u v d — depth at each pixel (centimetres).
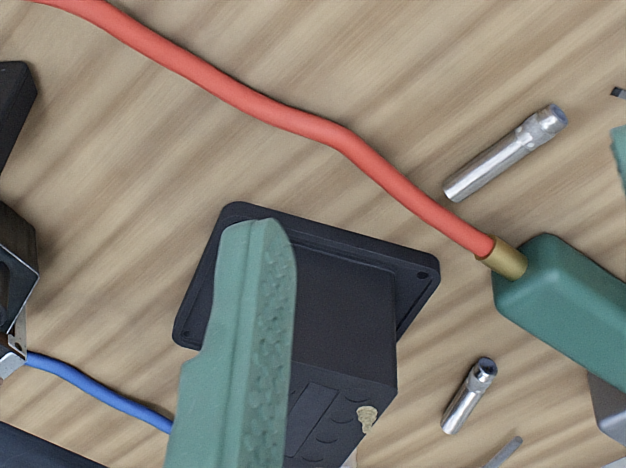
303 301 42.3
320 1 36.4
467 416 52.6
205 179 43.5
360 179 42.6
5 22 38.4
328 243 44.2
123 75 39.8
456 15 36.3
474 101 39.0
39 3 37.6
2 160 36.5
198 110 40.7
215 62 38.8
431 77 38.4
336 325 41.8
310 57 38.2
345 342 41.3
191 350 52.6
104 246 47.3
